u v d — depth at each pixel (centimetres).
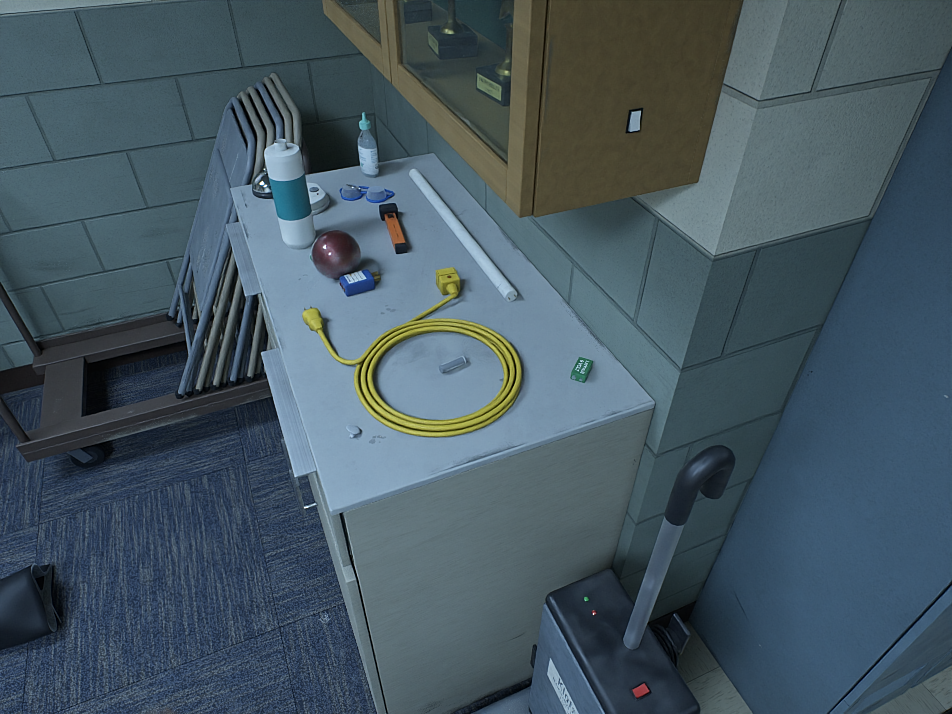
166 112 202.8
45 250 213.5
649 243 98.2
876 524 108.0
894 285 93.9
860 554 112.9
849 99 77.8
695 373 101.4
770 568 136.7
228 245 182.4
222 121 203.4
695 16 69.3
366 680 162.5
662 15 67.7
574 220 117.6
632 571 139.8
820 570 123.0
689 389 103.6
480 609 128.6
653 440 112.0
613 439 109.4
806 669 134.3
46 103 188.8
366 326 122.2
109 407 233.0
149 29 187.8
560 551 127.0
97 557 187.8
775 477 127.9
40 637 166.1
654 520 128.5
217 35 195.5
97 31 183.2
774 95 72.6
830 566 120.3
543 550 123.9
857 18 70.6
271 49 203.7
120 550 189.6
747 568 144.1
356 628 120.0
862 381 103.2
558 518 118.6
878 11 71.2
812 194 86.0
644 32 68.1
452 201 159.3
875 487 106.2
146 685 161.3
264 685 161.4
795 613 133.0
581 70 67.8
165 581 182.3
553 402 107.5
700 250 87.9
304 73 211.9
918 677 141.8
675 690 97.6
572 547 128.1
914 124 85.5
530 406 106.7
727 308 94.2
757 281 93.0
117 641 169.5
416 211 155.4
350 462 97.6
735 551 146.6
